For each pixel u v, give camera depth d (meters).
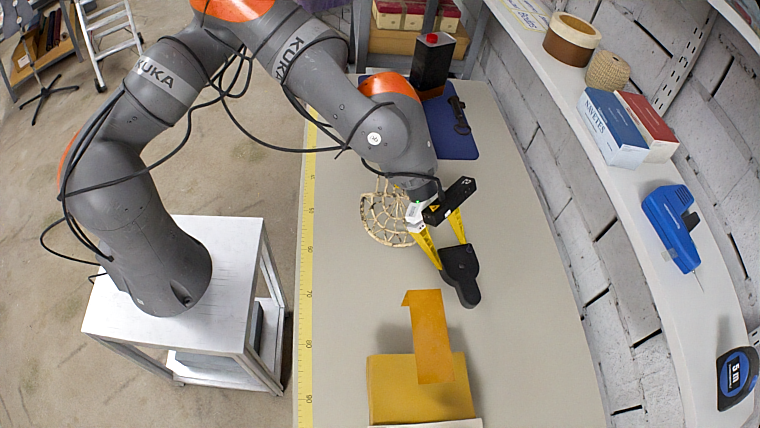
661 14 0.462
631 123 0.450
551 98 0.882
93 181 0.494
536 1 0.831
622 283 0.635
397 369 0.552
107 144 0.535
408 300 0.529
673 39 0.450
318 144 0.934
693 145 0.448
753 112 0.303
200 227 0.959
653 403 0.497
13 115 2.253
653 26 0.493
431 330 0.466
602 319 0.688
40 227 1.661
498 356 0.646
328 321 0.666
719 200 0.398
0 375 1.110
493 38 1.203
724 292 0.341
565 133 0.833
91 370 1.279
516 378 0.621
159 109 0.553
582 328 0.686
